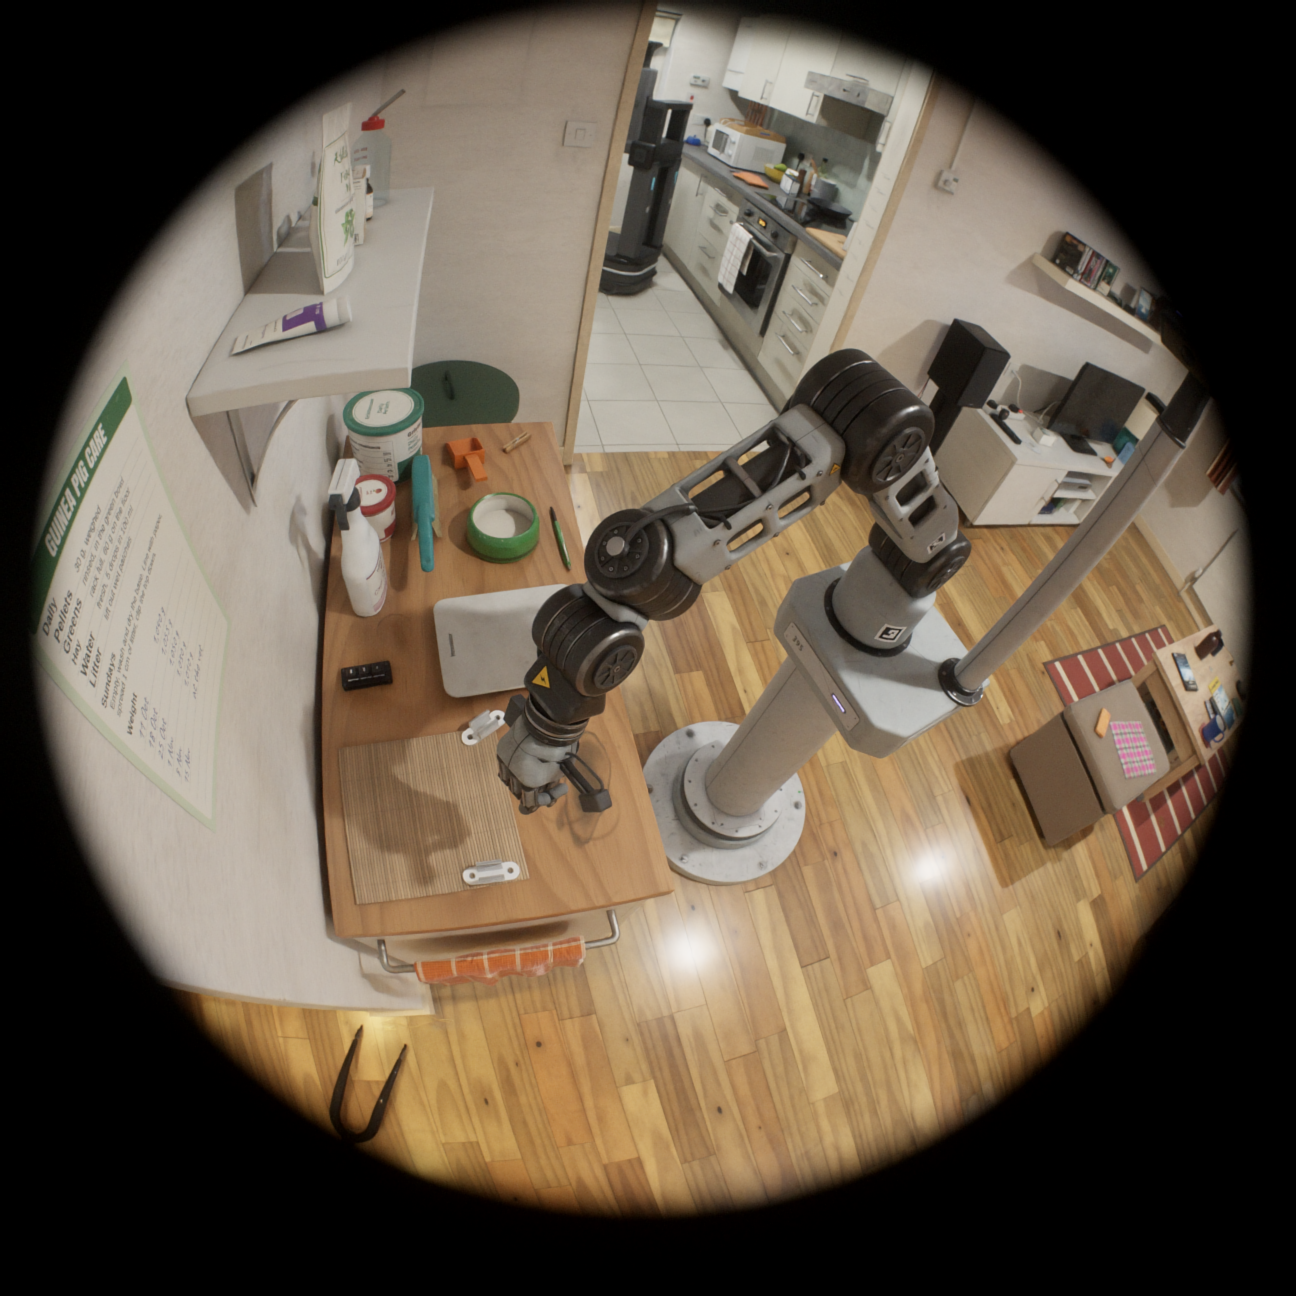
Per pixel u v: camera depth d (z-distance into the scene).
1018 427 2.474
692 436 2.672
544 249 1.660
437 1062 1.096
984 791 1.820
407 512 1.018
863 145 2.489
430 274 1.621
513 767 0.548
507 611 0.911
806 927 1.472
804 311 2.489
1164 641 2.574
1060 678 2.210
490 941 0.870
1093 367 2.131
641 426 2.649
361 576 0.804
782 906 1.503
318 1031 1.062
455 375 1.785
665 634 1.987
